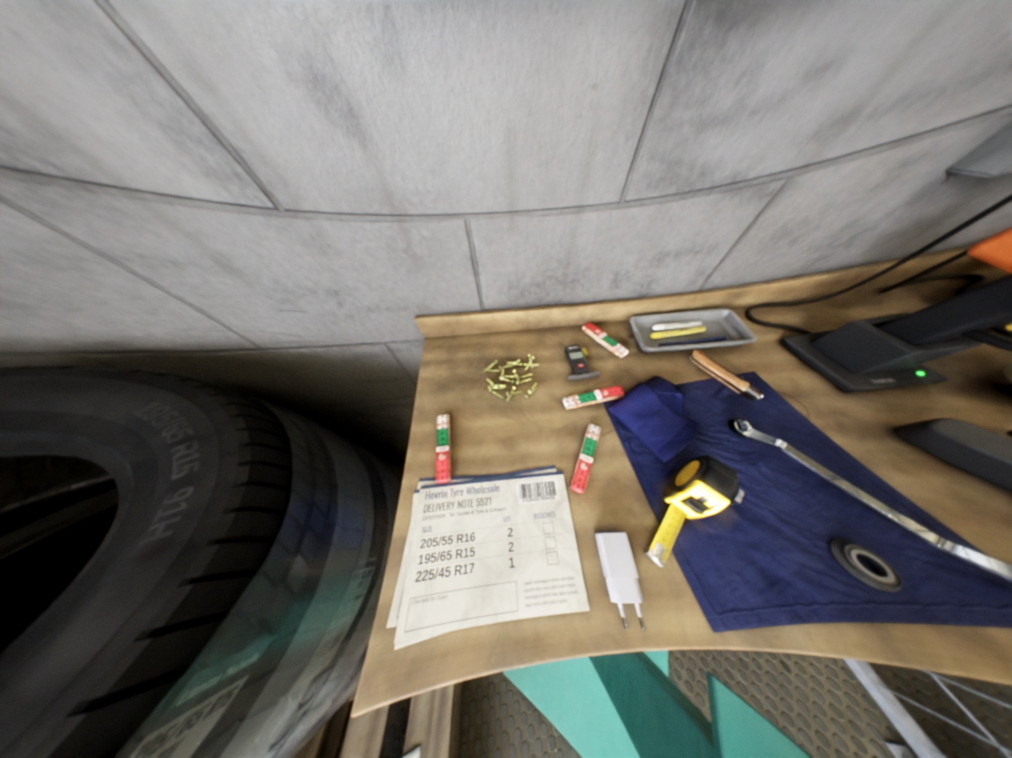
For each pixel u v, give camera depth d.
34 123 0.288
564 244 0.380
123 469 0.370
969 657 0.277
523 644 0.259
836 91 0.311
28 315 0.437
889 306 0.514
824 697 0.910
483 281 0.418
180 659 0.283
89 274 0.388
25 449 0.391
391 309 0.447
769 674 0.919
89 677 0.258
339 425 0.807
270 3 0.232
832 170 0.367
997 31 0.314
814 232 0.433
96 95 0.271
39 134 0.293
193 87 0.261
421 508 0.323
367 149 0.282
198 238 0.348
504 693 0.875
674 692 0.485
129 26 0.246
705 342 0.471
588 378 0.438
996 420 0.394
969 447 0.344
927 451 0.364
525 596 0.275
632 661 0.552
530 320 0.487
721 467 0.285
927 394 0.415
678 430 0.363
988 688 0.961
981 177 0.421
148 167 0.301
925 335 0.379
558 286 0.443
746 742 0.289
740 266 0.460
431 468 0.353
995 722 0.932
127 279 0.392
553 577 0.283
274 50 0.244
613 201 0.342
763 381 0.429
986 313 0.352
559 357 0.466
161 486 0.335
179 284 0.396
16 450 0.391
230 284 0.396
